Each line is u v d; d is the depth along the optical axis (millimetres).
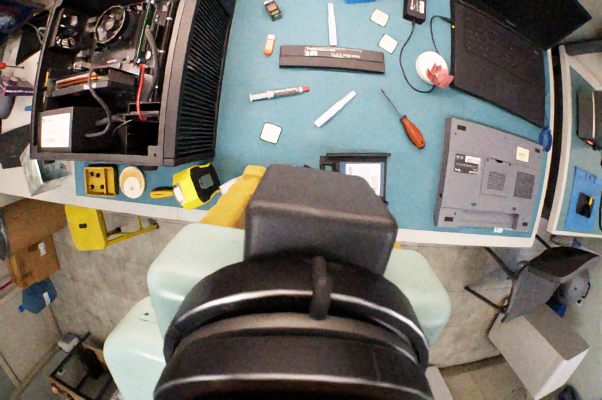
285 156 515
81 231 1002
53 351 1654
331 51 442
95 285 1626
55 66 337
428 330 60
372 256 52
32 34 395
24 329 1318
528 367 1046
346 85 476
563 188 499
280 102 488
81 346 1876
